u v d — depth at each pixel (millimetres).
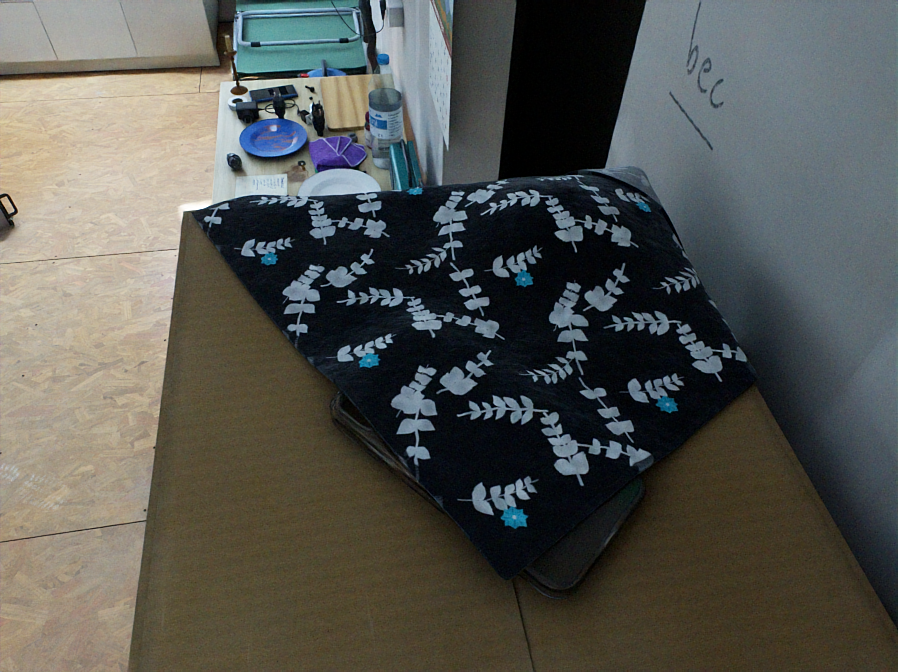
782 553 323
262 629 292
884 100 334
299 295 416
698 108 501
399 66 2489
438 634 293
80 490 2178
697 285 429
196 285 421
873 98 340
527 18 4551
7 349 2531
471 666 285
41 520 2110
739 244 467
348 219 462
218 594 301
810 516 336
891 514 359
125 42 3653
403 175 1871
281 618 295
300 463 344
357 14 3573
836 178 371
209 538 317
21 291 2719
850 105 356
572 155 4005
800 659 293
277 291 417
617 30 3214
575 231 431
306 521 324
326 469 342
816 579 316
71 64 3754
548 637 294
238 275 425
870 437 367
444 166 1742
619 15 3176
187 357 385
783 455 359
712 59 476
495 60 1549
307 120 2235
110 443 2292
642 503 337
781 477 350
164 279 2792
